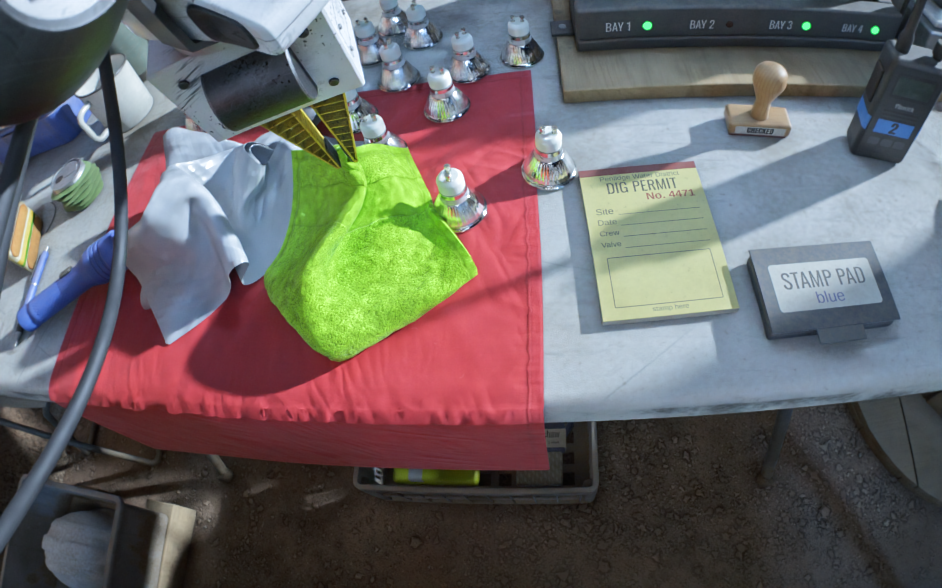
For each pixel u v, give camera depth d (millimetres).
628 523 958
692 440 1015
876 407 919
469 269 417
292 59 246
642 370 365
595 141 481
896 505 844
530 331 395
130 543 892
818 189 412
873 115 377
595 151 475
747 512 918
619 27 493
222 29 184
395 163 461
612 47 516
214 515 1102
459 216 442
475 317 409
